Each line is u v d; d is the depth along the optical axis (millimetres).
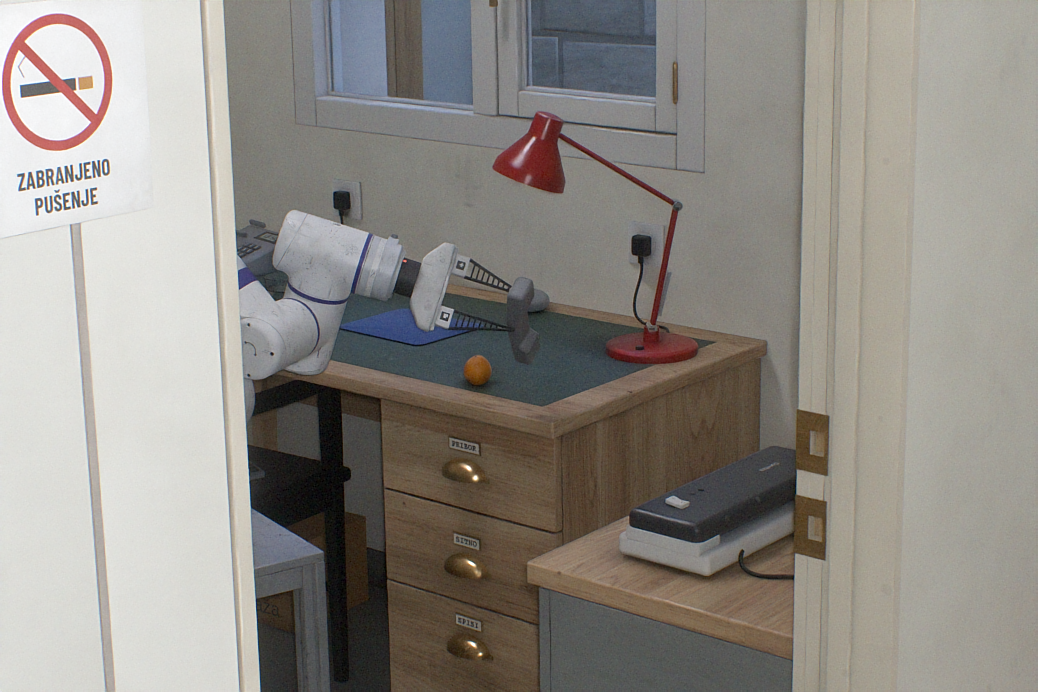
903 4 2055
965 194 2207
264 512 3871
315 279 3190
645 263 3927
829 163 2151
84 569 1324
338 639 4105
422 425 3541
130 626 1363
